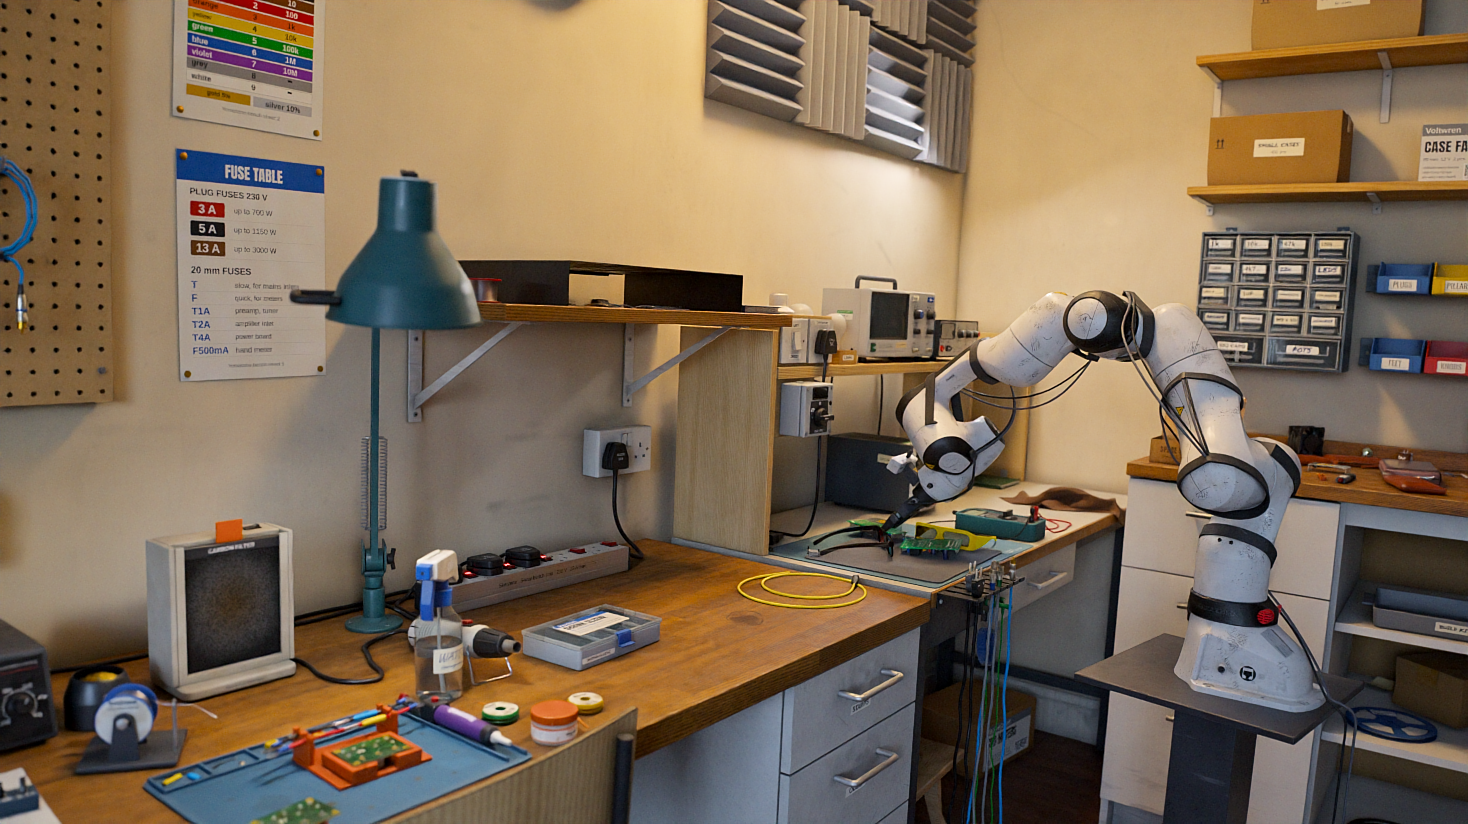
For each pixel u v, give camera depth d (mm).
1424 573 2425
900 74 2701
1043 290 2985
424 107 1575
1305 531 2116
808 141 2422
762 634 1490
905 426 2014
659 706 1203
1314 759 2145
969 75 2980
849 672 1523
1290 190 2394
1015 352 1826
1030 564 2156
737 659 1378
